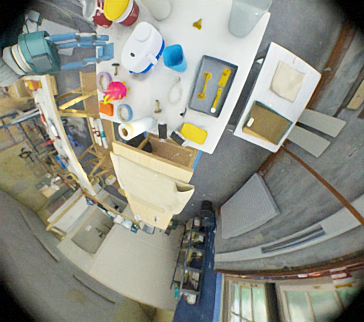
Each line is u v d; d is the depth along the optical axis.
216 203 1.868
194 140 0.422
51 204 3.623
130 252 2.048
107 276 1.384
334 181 0.311
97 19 0.150
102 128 1.430
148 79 0.331
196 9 0.157
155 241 2.505
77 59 0.809
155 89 0.351
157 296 1.362
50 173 2.903
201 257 1.512
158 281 1.657
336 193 0.224
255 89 0.419
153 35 0.178
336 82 0.287
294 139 0.671
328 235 0.232
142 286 1.469
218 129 0.389
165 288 1.553
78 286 1.164
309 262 0.263
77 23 0.486
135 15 0.169
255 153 1.102
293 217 0.525
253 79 0.688
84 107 1.305
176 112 0.391
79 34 0.095
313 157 0.501
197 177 1.574
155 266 1.946
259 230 0.801
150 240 2.488
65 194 4.536
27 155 2.108
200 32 0.203
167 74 0.309
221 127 0.381
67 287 0.899
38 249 1.172
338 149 0.314
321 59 0.331
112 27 0.208
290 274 0.305
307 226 0.391
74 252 1.441
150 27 0.159
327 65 0.315
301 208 0.490
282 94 0.372
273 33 0.396
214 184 1.574
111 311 0.983
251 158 1.155
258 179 1.032
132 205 1.125
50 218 1.417
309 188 0.479
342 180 0.264
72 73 0.948
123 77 0.339
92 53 0.762
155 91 0.356
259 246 0.665
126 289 1.308
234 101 0.312
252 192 1.057
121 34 0.227
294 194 0.594
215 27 0.184
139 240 2.382
